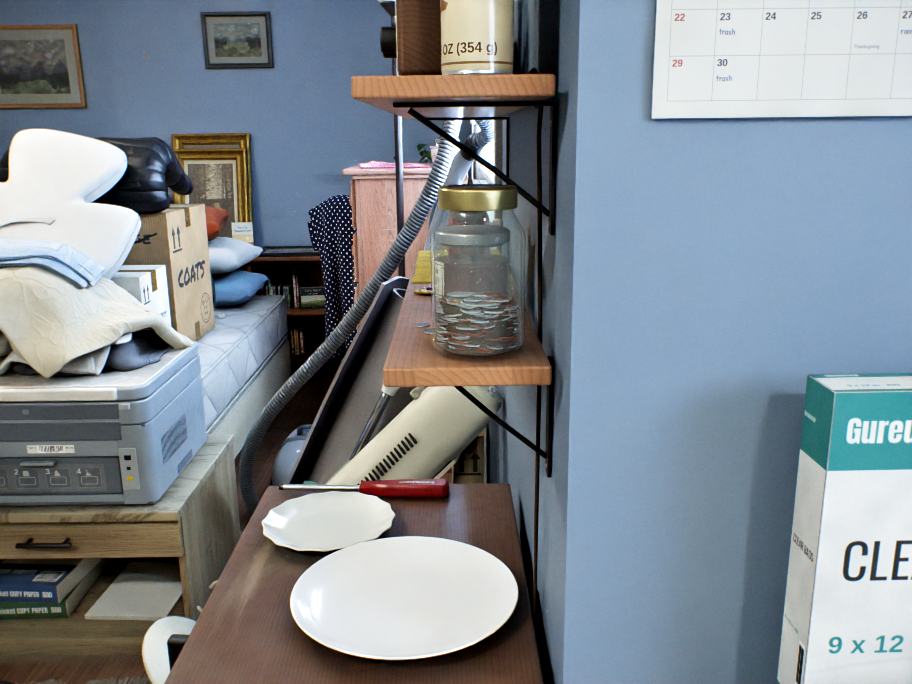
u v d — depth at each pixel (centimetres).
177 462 213.0
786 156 69.4
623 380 74.2
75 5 433.7
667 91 67.4
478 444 242.2
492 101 80.8
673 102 67.6
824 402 66.9
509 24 73.0
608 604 79.8
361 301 207.1
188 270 283.3
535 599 97.9
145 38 438.0
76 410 191.0
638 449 75.9
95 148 248.7
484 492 131.3
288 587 104.2
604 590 79.5
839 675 71.6
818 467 68.1
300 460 210.9
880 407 65.5
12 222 236.2
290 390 215.5
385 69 442.5
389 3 258.6
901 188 70.1
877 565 69.0
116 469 195.2
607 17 66.6
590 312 72.6
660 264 71.6
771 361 73.8
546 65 90.0
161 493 201.1
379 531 115.0
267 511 125.5
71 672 203.6
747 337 73.3
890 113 67.9
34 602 213.9
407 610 97.3
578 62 67.4
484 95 71.9
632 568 78.9
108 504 197.6
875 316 72.8
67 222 237.0
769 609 80.1
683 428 75.4
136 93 444.9
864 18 66.2
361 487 129.8
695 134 68.9
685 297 72.3
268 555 112.2
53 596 213.0
